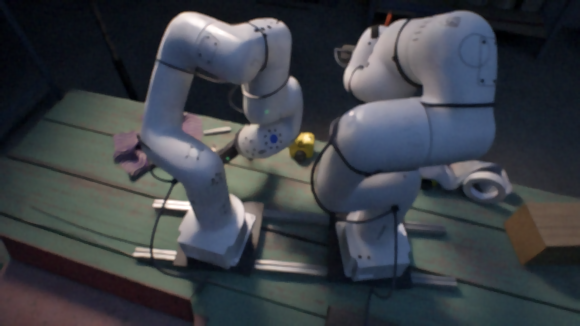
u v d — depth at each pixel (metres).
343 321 0.672
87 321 0.585
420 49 0.363
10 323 0.581
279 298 0.723
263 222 0.837
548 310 0.703
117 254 0.786
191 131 1.026
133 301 0.604
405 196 0.548
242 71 0.510
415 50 0.374
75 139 1.011
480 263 0.769
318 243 0.810
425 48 0.356
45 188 0.900
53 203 0.871
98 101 1.117
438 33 0.343
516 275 0.751
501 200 0.830
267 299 0.724
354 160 0.365
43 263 0.627
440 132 0.349
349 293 0.729
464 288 0.734
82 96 1.133
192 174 0.562
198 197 0.599
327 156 0.431
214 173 0.573
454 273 0.755
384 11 2.640
